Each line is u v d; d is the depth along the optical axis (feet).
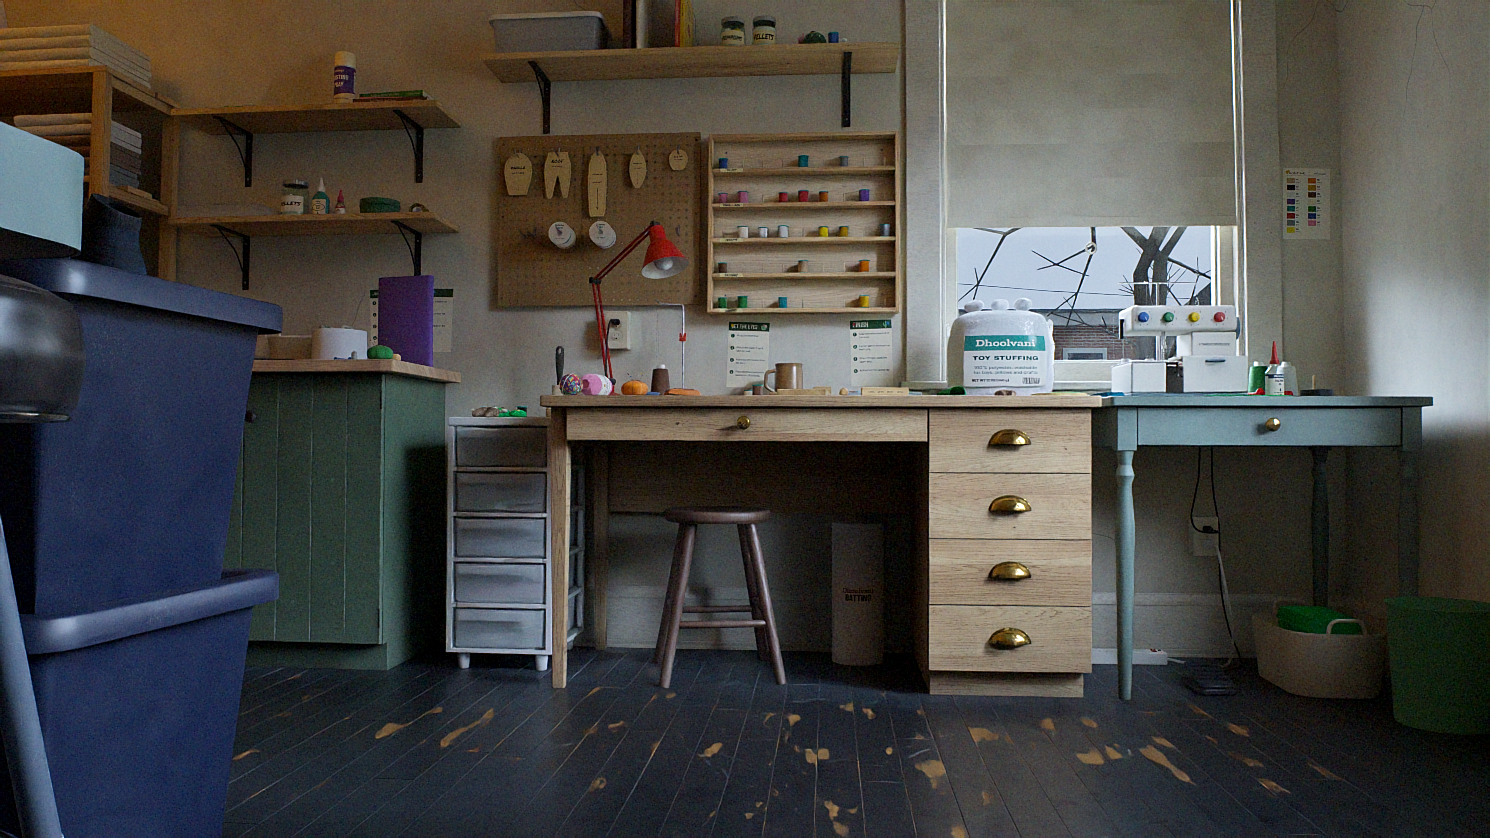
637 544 10.726
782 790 6.218
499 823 5.639
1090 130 10.454
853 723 7.735
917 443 9.551
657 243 9.587
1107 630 10.252
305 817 5.685
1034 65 10.524
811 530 10.580
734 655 10.233
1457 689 7.314
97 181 9.946
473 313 10.940
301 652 9.503
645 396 8.676
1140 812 5.824
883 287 10.565
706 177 10.773
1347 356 10.129
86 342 4.150
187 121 10.737
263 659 9.532
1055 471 8.445
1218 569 10.232
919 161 10.534
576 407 9.002
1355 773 6.480
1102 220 10.401
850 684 9.004
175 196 11.103
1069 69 10.493
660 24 10.860
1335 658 8.390
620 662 9.871
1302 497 10.183
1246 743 7.171
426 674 9.285
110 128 10.052
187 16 11.312
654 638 10.628
